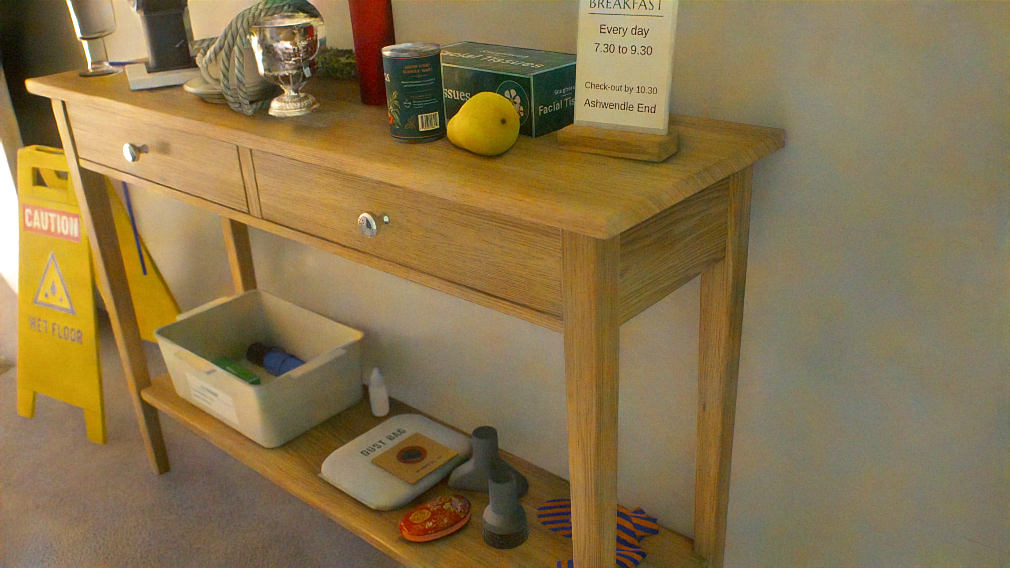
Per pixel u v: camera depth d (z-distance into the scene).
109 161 1.476
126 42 1.991
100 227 1.617
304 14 1.201
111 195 1.913
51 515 1.740
